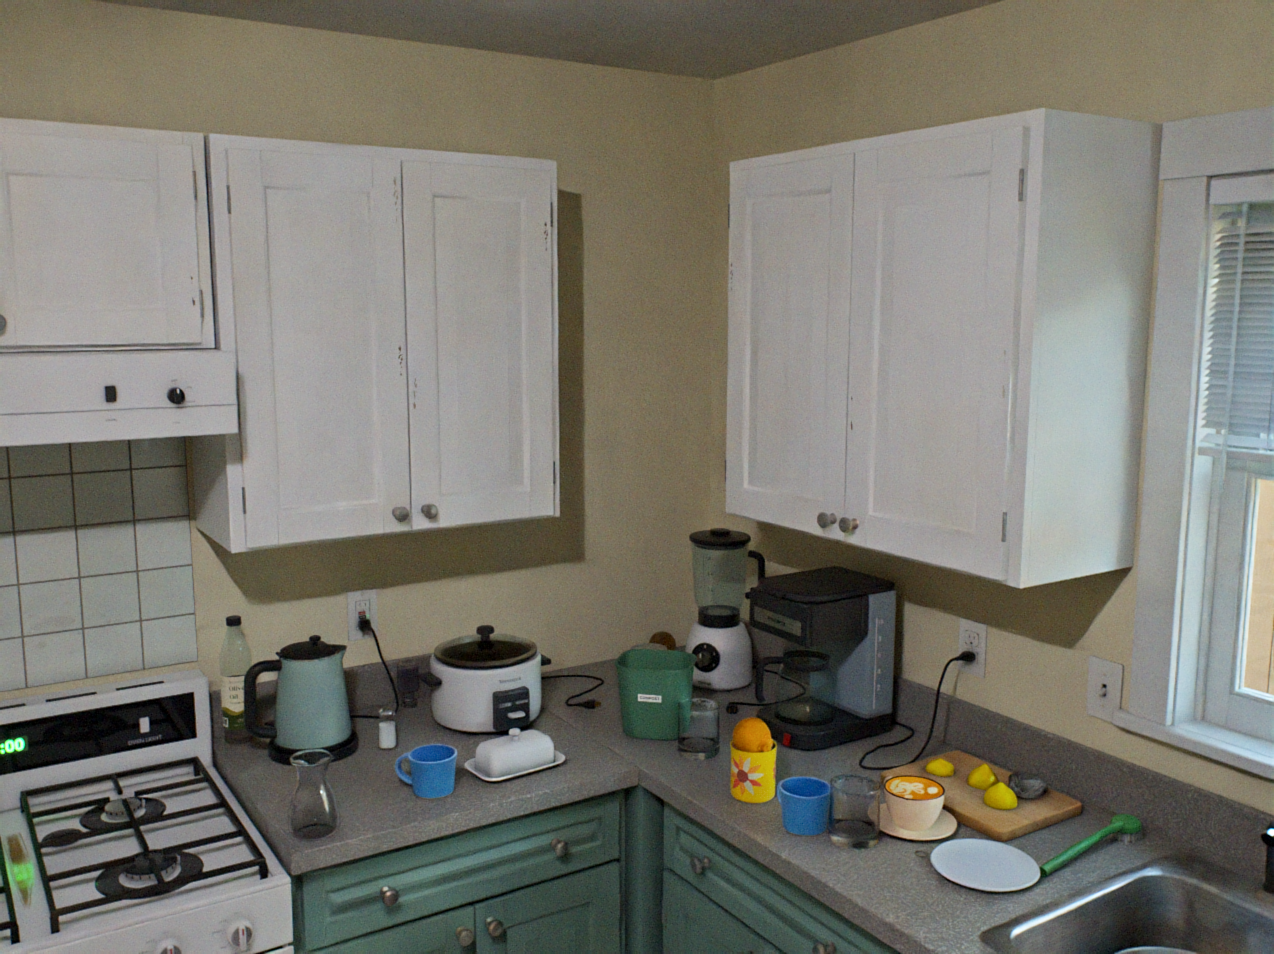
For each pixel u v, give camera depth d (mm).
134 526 2333
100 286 1958
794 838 1994
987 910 1758
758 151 2825
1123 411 1970
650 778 2270
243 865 1905
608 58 2692
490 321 2352
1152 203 1941
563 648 2923
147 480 2333
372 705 2641
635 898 2361
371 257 2205
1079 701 2161
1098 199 1864
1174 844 1972
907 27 2388
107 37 2200
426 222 2251
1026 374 1838
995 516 1889
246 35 2333
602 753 2371
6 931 1773
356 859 2051
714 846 2162
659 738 2436
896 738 2453
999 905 1772
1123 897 1835
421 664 2694
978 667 2356
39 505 2233
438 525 2345
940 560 1999
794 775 2261
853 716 2460
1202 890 1830
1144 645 2017
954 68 2292
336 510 2227
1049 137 1783
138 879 1909
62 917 1813
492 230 2329
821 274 2205
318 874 2003
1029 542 1880
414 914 2113
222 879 1933
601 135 2796
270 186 2087
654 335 2951
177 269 2018
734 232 2413
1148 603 2004
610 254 2852
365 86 2475
